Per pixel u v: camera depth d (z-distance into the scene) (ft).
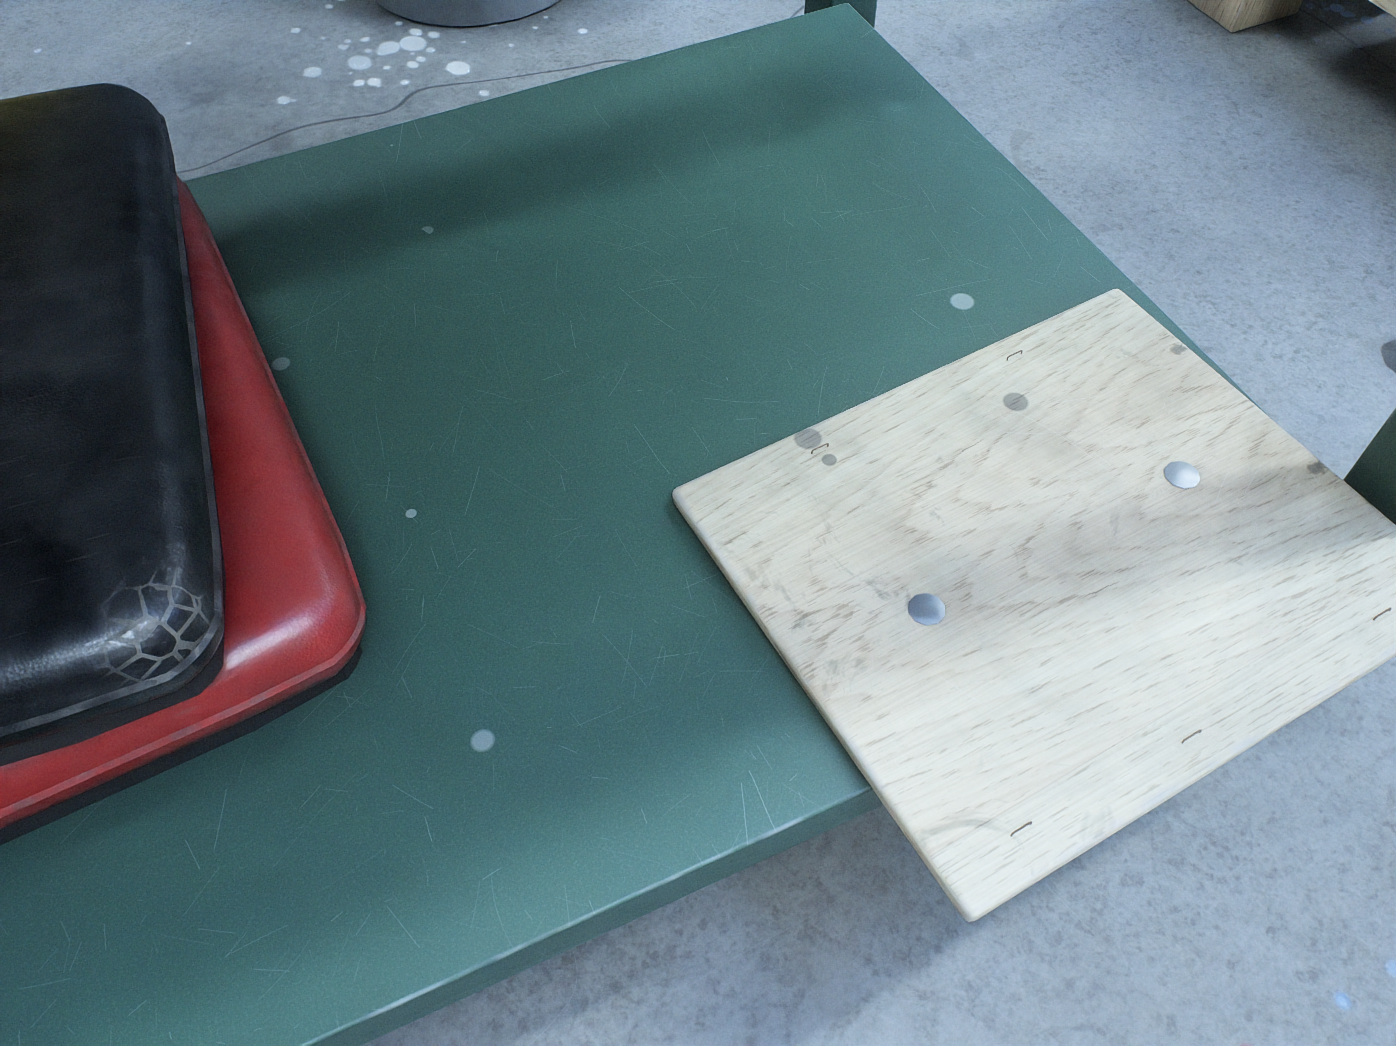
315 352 2.122
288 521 1.657
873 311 2.157
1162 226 3.234
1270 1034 1.955
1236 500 1.822
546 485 1.920
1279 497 1.824
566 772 1.607
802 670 1.655
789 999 2.005
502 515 1.883
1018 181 2.384
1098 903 2.095
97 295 1.662
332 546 1.674
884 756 1.570
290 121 3.627
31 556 1.384
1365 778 2.229
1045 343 2.042
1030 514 1.814
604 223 2.329
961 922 2.079
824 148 2.466
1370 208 3.262
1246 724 1.587
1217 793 2.217
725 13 3.961
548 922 1.482
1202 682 1.628
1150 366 2.003
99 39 3.942
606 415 2.012
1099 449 1.891
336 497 1.913
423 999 1.449
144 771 1.597
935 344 2.101
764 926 2.082
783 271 2.230
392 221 2.347
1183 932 2.060
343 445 1.982
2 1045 1.405
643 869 1.521
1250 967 2.022
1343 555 1.754
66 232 1.748
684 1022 1.986
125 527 1.410
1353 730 2.291
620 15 3.967
